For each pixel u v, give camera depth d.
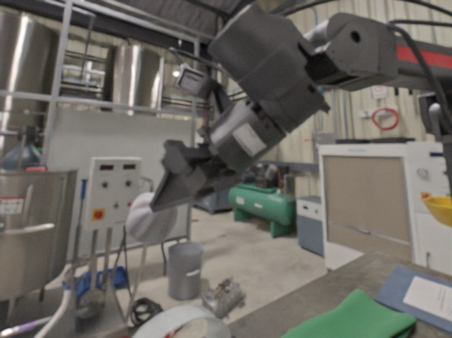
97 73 4.601
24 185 1.285
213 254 2.663
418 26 2.574
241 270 2.316
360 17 0.228
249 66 0.190
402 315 0.428
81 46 4.733
